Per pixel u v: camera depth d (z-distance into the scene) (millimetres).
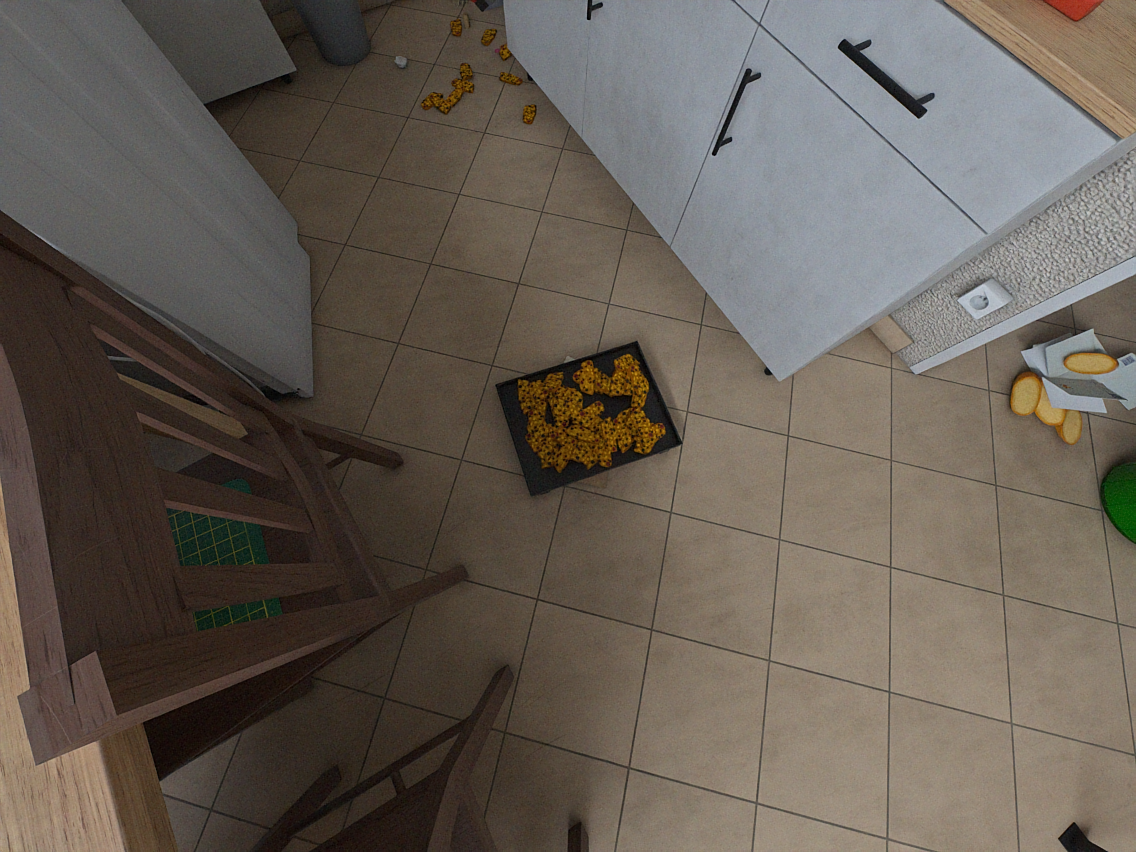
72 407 262
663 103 994
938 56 538
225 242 940
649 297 1324
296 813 776
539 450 1112
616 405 1171
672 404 1217
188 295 795
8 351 244
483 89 1588
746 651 1026
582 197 1440
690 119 948
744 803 933
